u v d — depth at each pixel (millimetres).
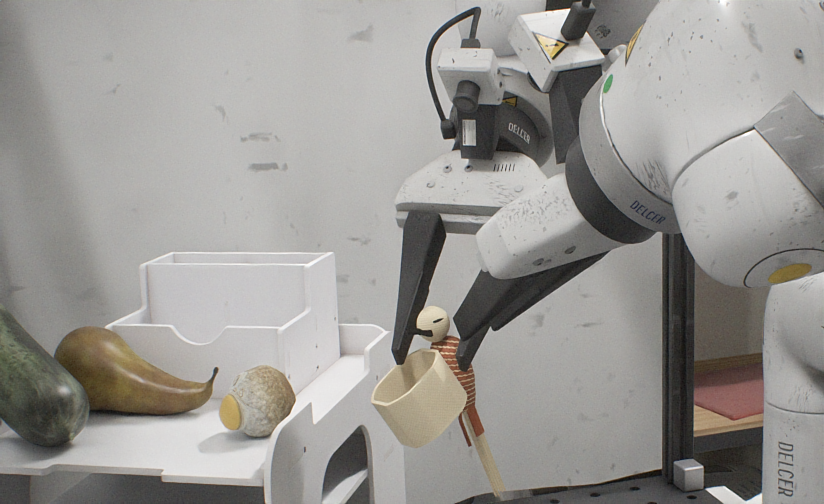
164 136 1212
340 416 906
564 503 1369
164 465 797
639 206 514
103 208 1195
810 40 458
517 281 594
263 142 1224
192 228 1239
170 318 1010
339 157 1271
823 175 433
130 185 1203
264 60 1211
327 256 1018
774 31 451
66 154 1172
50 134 1163
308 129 1250
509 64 806
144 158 1206
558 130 573
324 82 1250
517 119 795
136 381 890
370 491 996
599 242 586
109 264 1207
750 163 443
